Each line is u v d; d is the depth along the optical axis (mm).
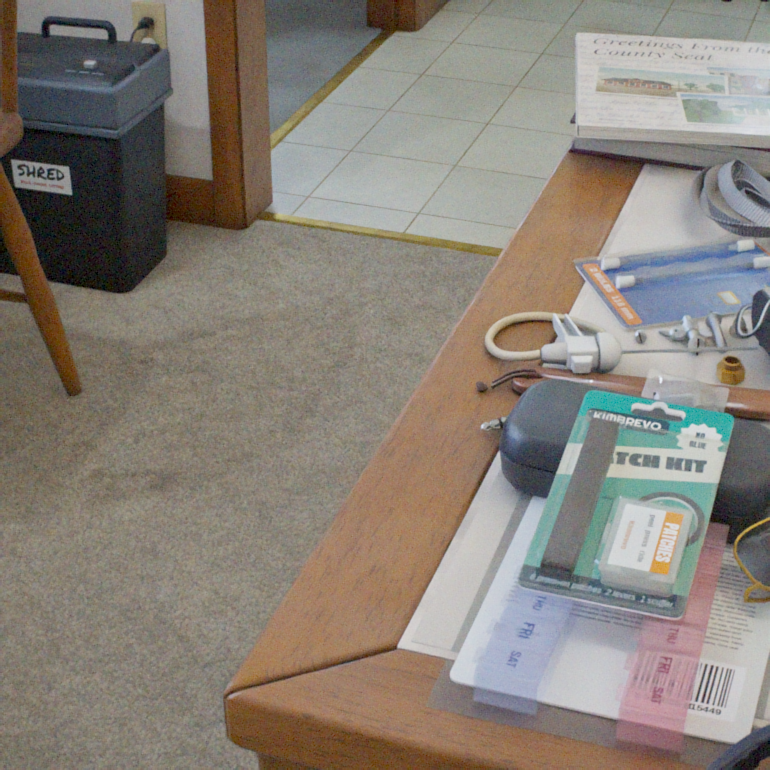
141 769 1753
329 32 3839
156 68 2616
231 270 2776
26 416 2384
